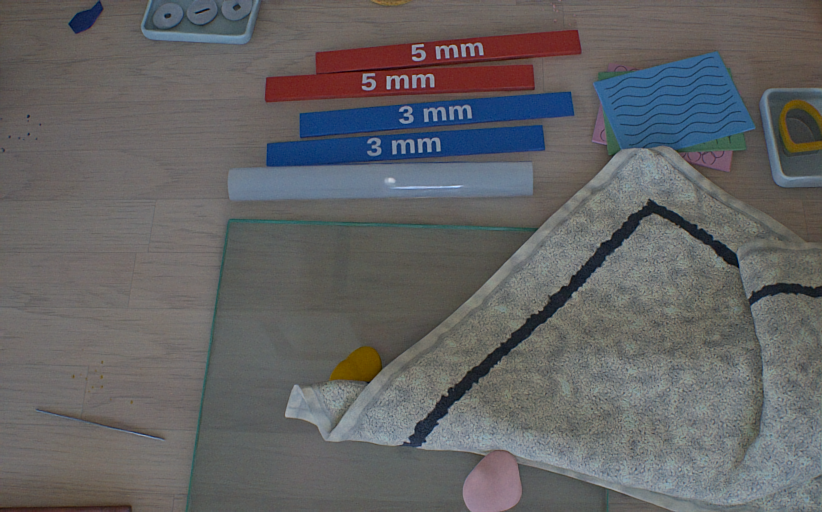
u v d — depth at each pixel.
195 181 0.698
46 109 0.734
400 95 0.717
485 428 0.571
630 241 0.647
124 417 0.629
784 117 0.666
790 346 0.568
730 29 0.725
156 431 0.624
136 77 0.740
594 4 0.742
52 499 0.609
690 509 0.578
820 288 0.602
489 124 0.702
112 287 0.668
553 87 0.712
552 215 0.659
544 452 0.567
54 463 0.618
